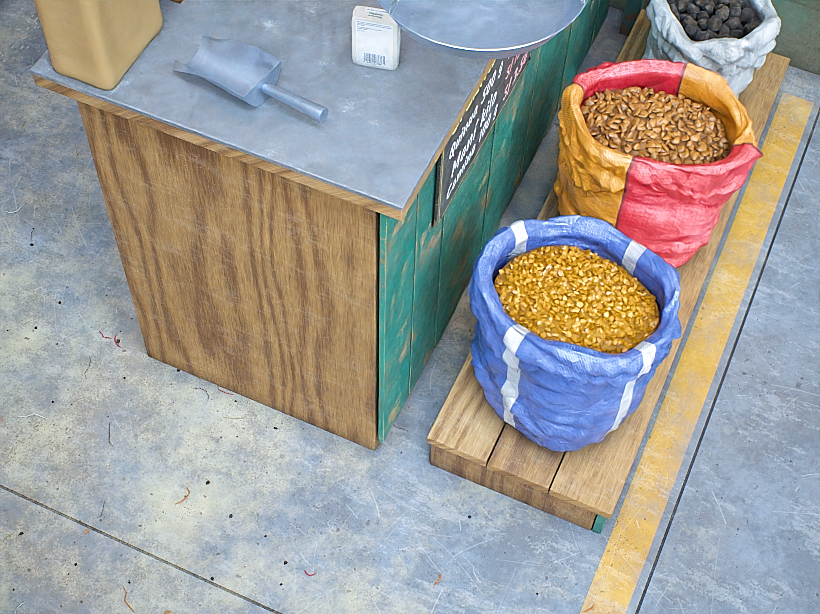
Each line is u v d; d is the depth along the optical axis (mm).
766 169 3060
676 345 2634
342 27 2078
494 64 2204
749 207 2994
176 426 2635
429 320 2544
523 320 2251
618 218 2557
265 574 2462
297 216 2052
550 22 1713
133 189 2204
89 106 2058
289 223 2078
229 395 2679
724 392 2714
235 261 2249
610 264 2329
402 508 2547
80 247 2879
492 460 2477
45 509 2524
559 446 2423
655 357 2197
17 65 3184
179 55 2034
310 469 2589
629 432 2519
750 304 2846
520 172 2915
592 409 2304
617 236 2308
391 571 2473
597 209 2570
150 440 2615
